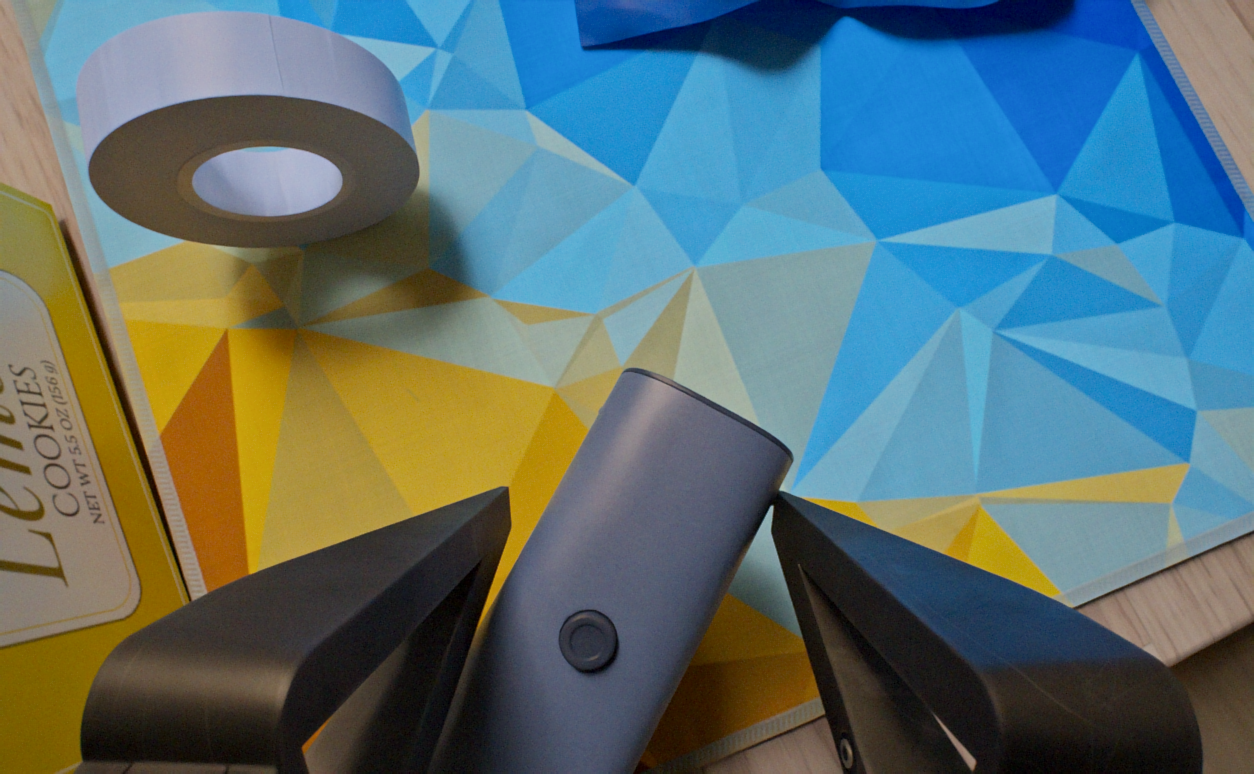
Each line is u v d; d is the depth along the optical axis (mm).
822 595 123
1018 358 205
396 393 204
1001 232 210
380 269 209
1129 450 201
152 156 153
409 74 218
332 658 77
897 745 102
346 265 209
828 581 113
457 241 210
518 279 208
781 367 204
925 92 216
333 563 96
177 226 182
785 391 203
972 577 95
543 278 208
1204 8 224
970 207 211
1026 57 218
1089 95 216
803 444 201
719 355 205
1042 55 218
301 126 156
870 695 108
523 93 217
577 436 202
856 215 211
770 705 191
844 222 210
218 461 201
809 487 199
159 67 140
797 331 206
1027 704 68
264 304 207
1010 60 218
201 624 76
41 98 217
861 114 215
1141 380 204
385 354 205
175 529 198
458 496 199
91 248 210
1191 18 223
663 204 211
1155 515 198
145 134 145
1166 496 199
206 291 208
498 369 204
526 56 218
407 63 218
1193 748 67
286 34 148
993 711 68
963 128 215
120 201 165
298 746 71
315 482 200
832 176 212
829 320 206
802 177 212
